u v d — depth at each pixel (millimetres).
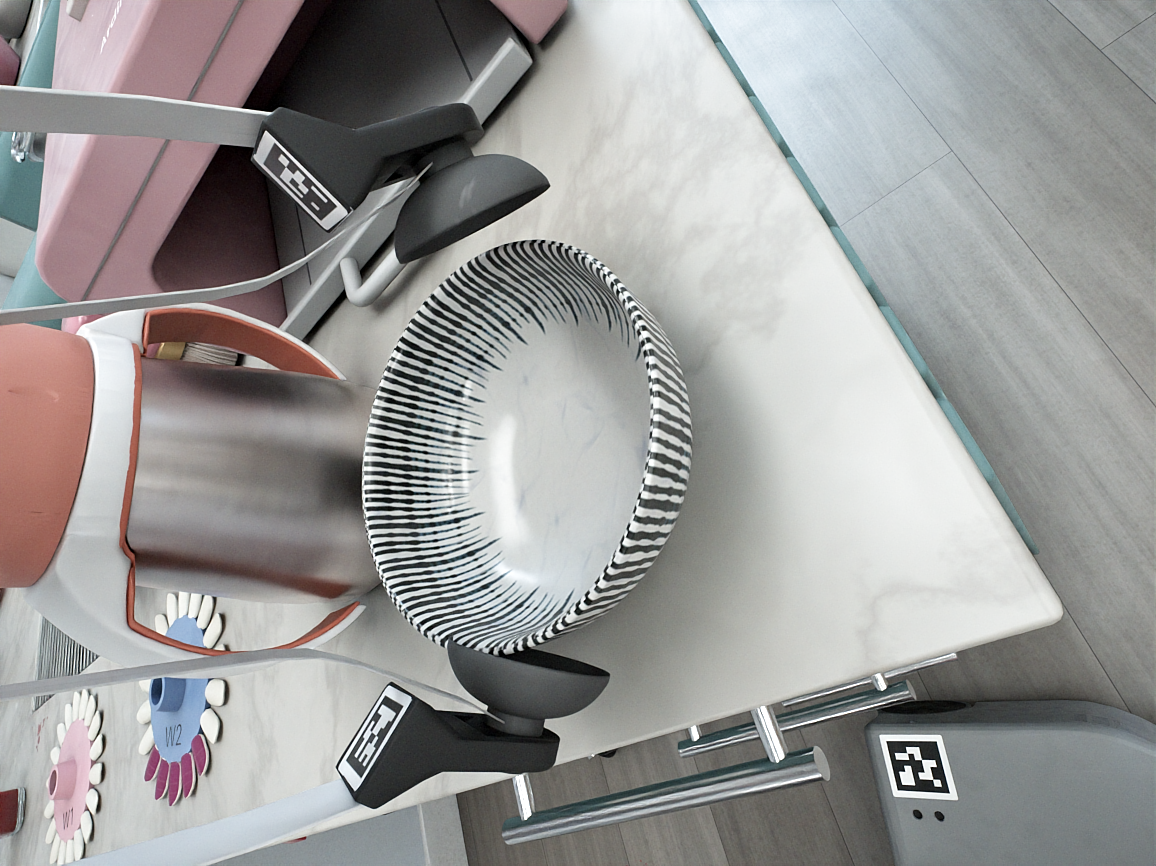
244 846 100
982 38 844
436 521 190
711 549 155
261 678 284
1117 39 748
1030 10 813
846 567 134
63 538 153
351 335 285
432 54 265
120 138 205
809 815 818
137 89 195
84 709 424
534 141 225
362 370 274
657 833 947
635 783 984
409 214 128
